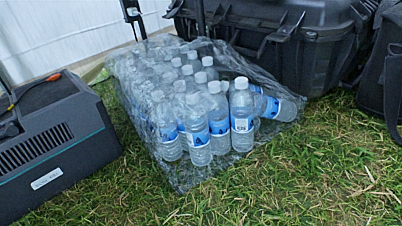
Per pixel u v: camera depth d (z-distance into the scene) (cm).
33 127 52.7
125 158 70.8
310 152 60.3
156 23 127.1
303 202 51.3
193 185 59.3
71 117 57.3
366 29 65.5
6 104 58.0
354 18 61.9
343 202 50.2
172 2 107.6
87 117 59.8
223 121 59.1
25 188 56.5
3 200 54.4
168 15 100.9
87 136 61.9
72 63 107.9
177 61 70.0
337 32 60.0
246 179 56.6
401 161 55.9
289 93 83.1
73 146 60.3
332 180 53.5
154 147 72.7
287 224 48.0
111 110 89.9
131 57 125.0
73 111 57.0
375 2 66.5
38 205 60.2
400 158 56.2
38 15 93.7
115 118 88.6
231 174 60.0
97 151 65.3
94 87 106.4
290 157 59.6
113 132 66.1
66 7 98.6
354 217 47.4
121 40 118.5
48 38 98.6
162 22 129.2
